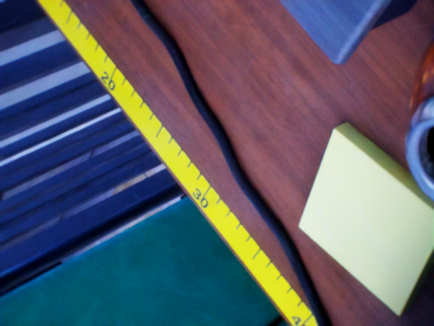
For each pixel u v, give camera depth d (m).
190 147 0.681
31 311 0.736
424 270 0.559
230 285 0.802
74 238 1.028
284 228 0.643
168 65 0.665
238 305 0.795
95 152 2.329
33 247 1.418
